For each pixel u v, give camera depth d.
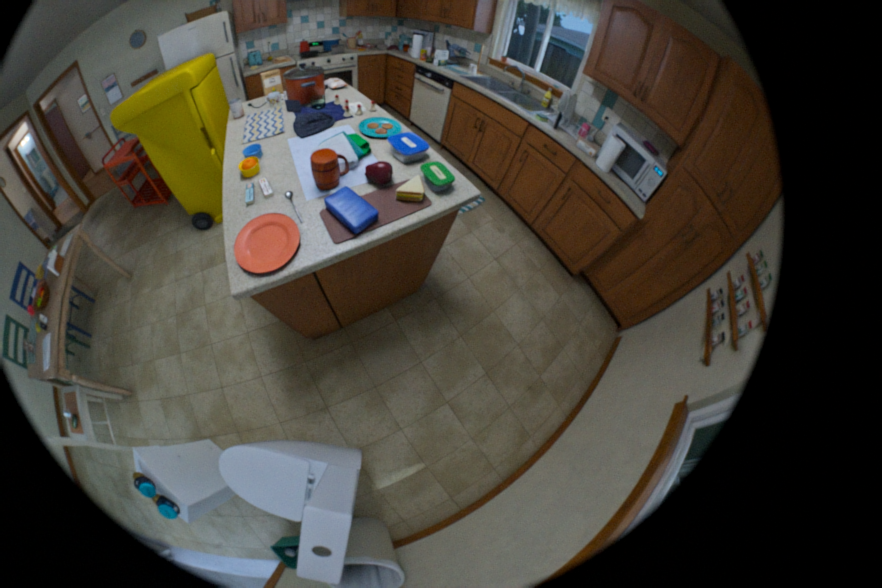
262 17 1.728
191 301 1.251
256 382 0.987
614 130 0.886
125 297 1.117
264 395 0.942
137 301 1.133
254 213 0.658
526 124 1.415
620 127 0.867
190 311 1.201
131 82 1.413
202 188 1.434
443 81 1.993
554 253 1.612
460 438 0.813
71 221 1.499
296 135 0.961
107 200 1.856
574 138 1.214
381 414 0.936
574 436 0.544
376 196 0.716
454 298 1.412
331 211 0.655
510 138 1.603
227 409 0.830
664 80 0.437
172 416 0.668
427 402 0.980
